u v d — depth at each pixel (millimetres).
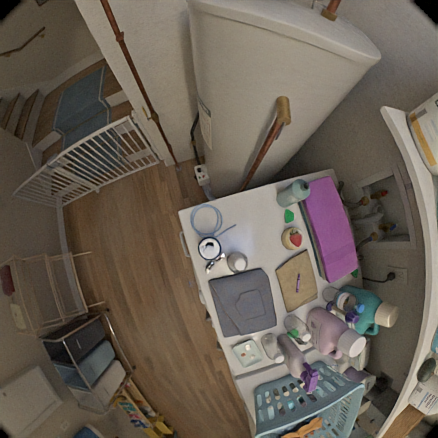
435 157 128
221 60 269
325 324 435
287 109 298
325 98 287
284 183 602
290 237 529
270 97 318
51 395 450
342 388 311
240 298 537
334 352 401
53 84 1061
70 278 1427
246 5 133
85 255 1521
